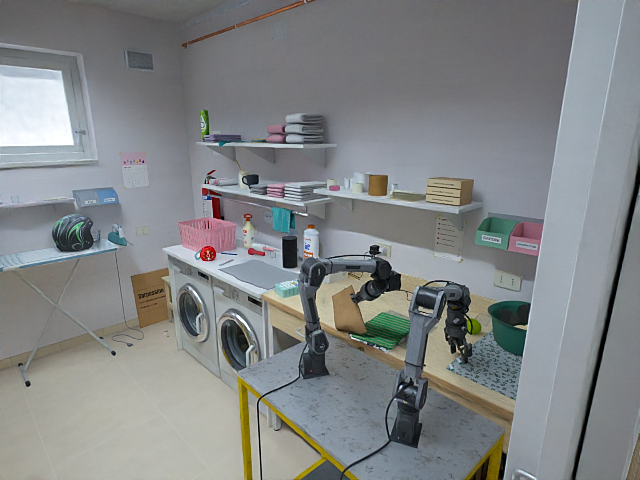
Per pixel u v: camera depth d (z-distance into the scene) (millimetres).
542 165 1566
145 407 2549
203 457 2152
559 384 616
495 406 1239
